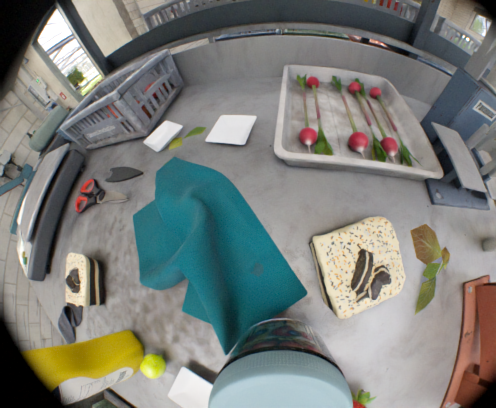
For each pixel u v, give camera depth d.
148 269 0.154
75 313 0.124
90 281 0.127
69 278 0.110
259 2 0.200
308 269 0.153
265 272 0.153
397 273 0.104
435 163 0.155
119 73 0.249
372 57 0.222
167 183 0.194
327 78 0.288
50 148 0.267
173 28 0.241
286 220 0.177
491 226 0.130
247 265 0.158
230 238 0.171
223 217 0.181
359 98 0.239
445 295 0.114
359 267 0.107
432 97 0.244
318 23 0.227
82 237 0.187
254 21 0.246
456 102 0.122
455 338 0.082
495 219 0.132
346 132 0.223
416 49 0.193
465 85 0.095
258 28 0.245
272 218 0.179
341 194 0.184
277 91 0.285
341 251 0.120
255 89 0.295
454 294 0.110
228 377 0.052
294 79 0.300
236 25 0.255
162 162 0.231
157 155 0.240
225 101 0.284
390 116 0.218
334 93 0.271
